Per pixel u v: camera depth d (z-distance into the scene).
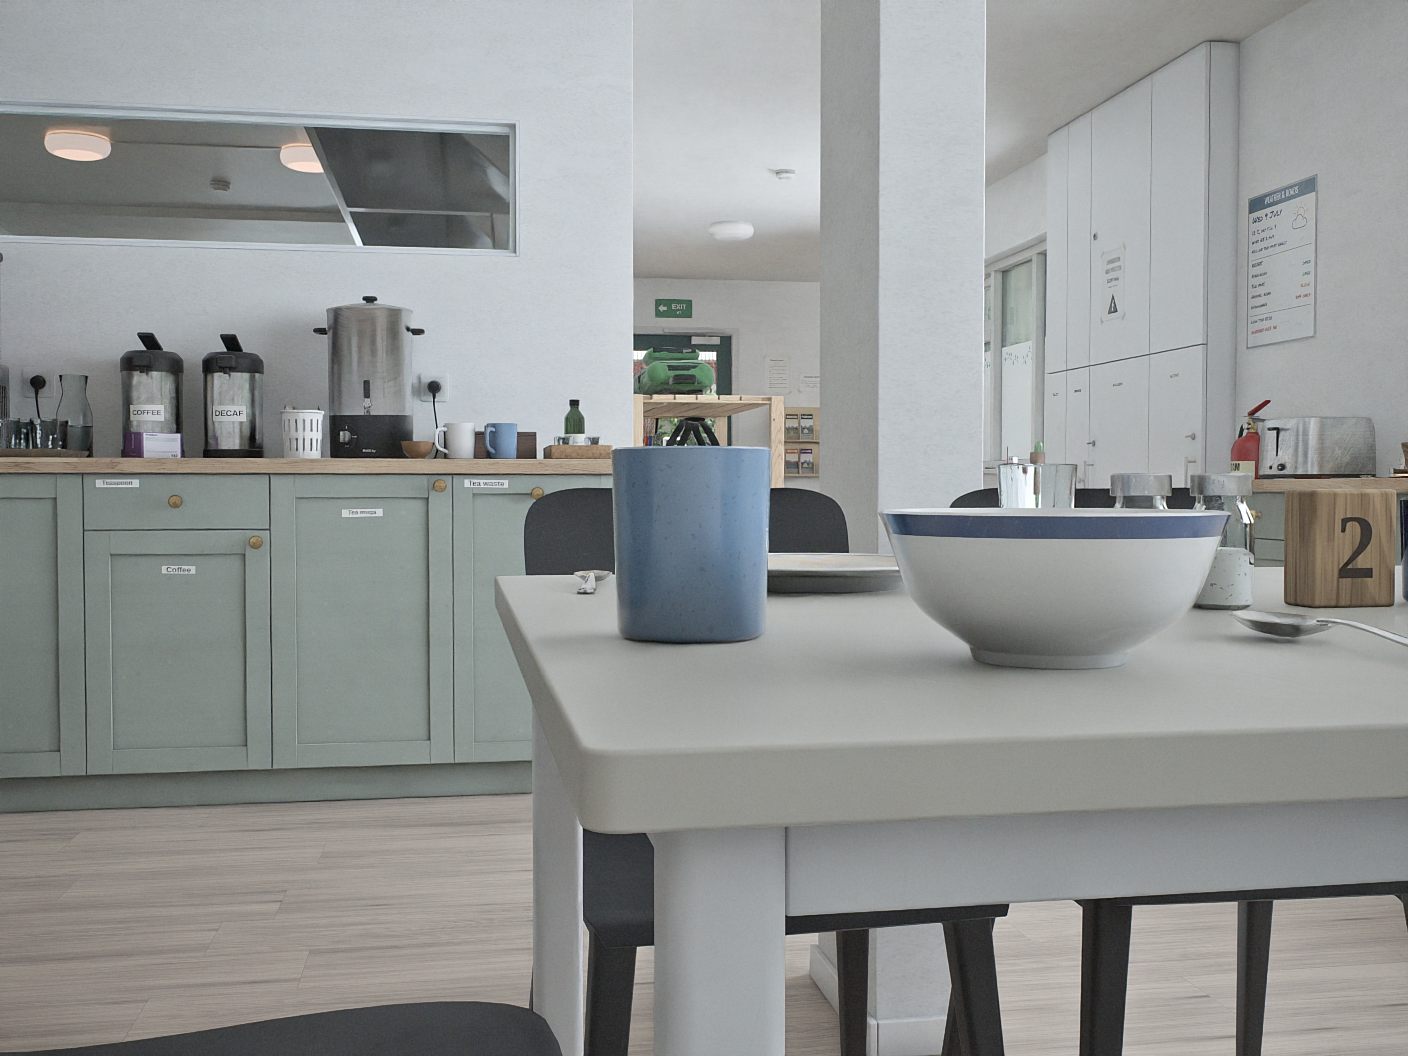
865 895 0.455
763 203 8.106
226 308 3.940
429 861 3.034
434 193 5.912
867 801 0.412
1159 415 5.499
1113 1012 1.351
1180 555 0.547
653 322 11.001
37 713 3.440
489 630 3.624
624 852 1.464
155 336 3.910
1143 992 2.247
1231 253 5.185
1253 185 5.084
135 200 8.021
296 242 9.060
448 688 3.602
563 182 4.091
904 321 1.970
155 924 2.597
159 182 7.547
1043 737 0.422
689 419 4.651
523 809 3.524
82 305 3.875
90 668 3.451
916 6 1.959
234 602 3.512
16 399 3.853
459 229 7.565
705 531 0.661
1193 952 2.441
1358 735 0.441
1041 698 0.496
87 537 3.440
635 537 0.671
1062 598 0.543
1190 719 0.451
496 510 3.617
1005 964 2.379
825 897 0.452
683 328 11.031
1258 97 5.049
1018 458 7.615
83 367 3.880
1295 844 0.483
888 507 1.974
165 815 3.459
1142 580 0.543
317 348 3.986
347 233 8.739
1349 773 0.441
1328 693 0.508
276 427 3.973
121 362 3.751
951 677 0.551
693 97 5.901
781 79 5.641
